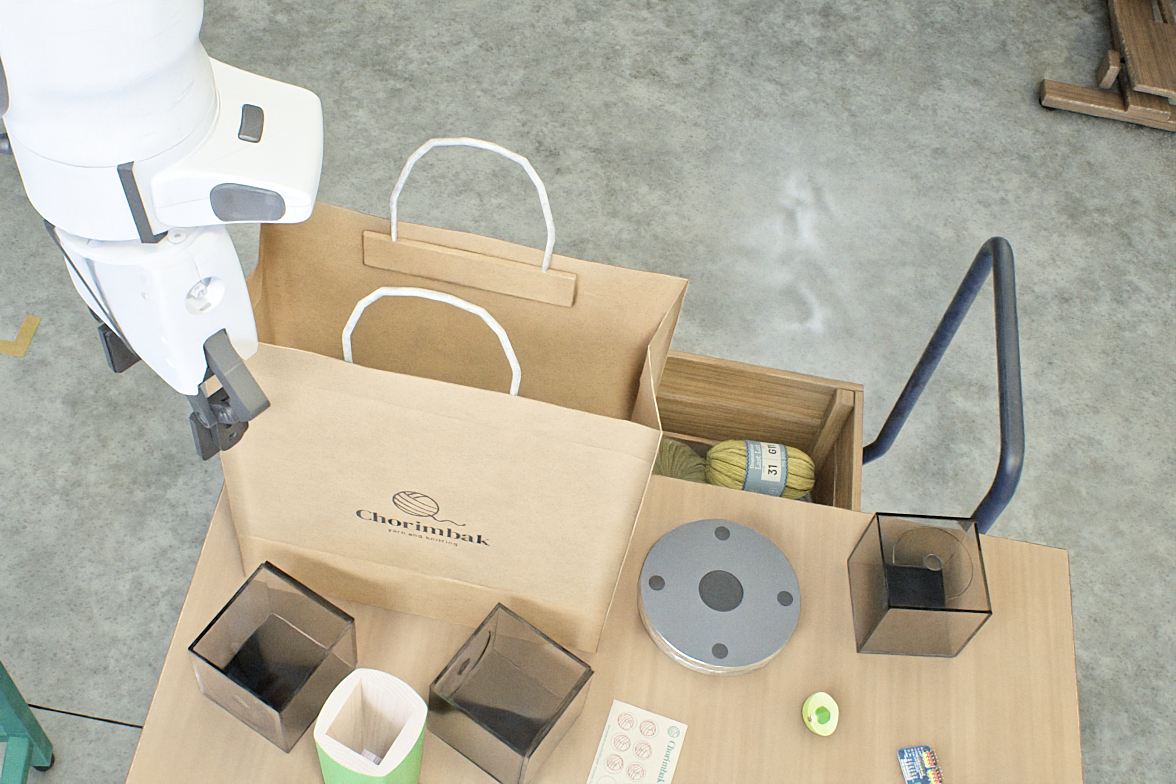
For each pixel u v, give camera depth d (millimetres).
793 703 977
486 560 892
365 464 819
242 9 2617
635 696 967
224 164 564
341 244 824
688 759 945
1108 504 2194
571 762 935
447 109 2524
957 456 2214
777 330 2318
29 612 1892
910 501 2155
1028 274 2455
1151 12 2837
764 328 2317
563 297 819
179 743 912
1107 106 2678
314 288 867
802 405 1792
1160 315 2436
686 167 2508
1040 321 2395
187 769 903
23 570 1926
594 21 2706
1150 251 2523
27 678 1839
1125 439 2271
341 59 2569
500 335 690
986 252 1412
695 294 2342
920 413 2254
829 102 2649
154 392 2114
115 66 498
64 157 534
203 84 553
